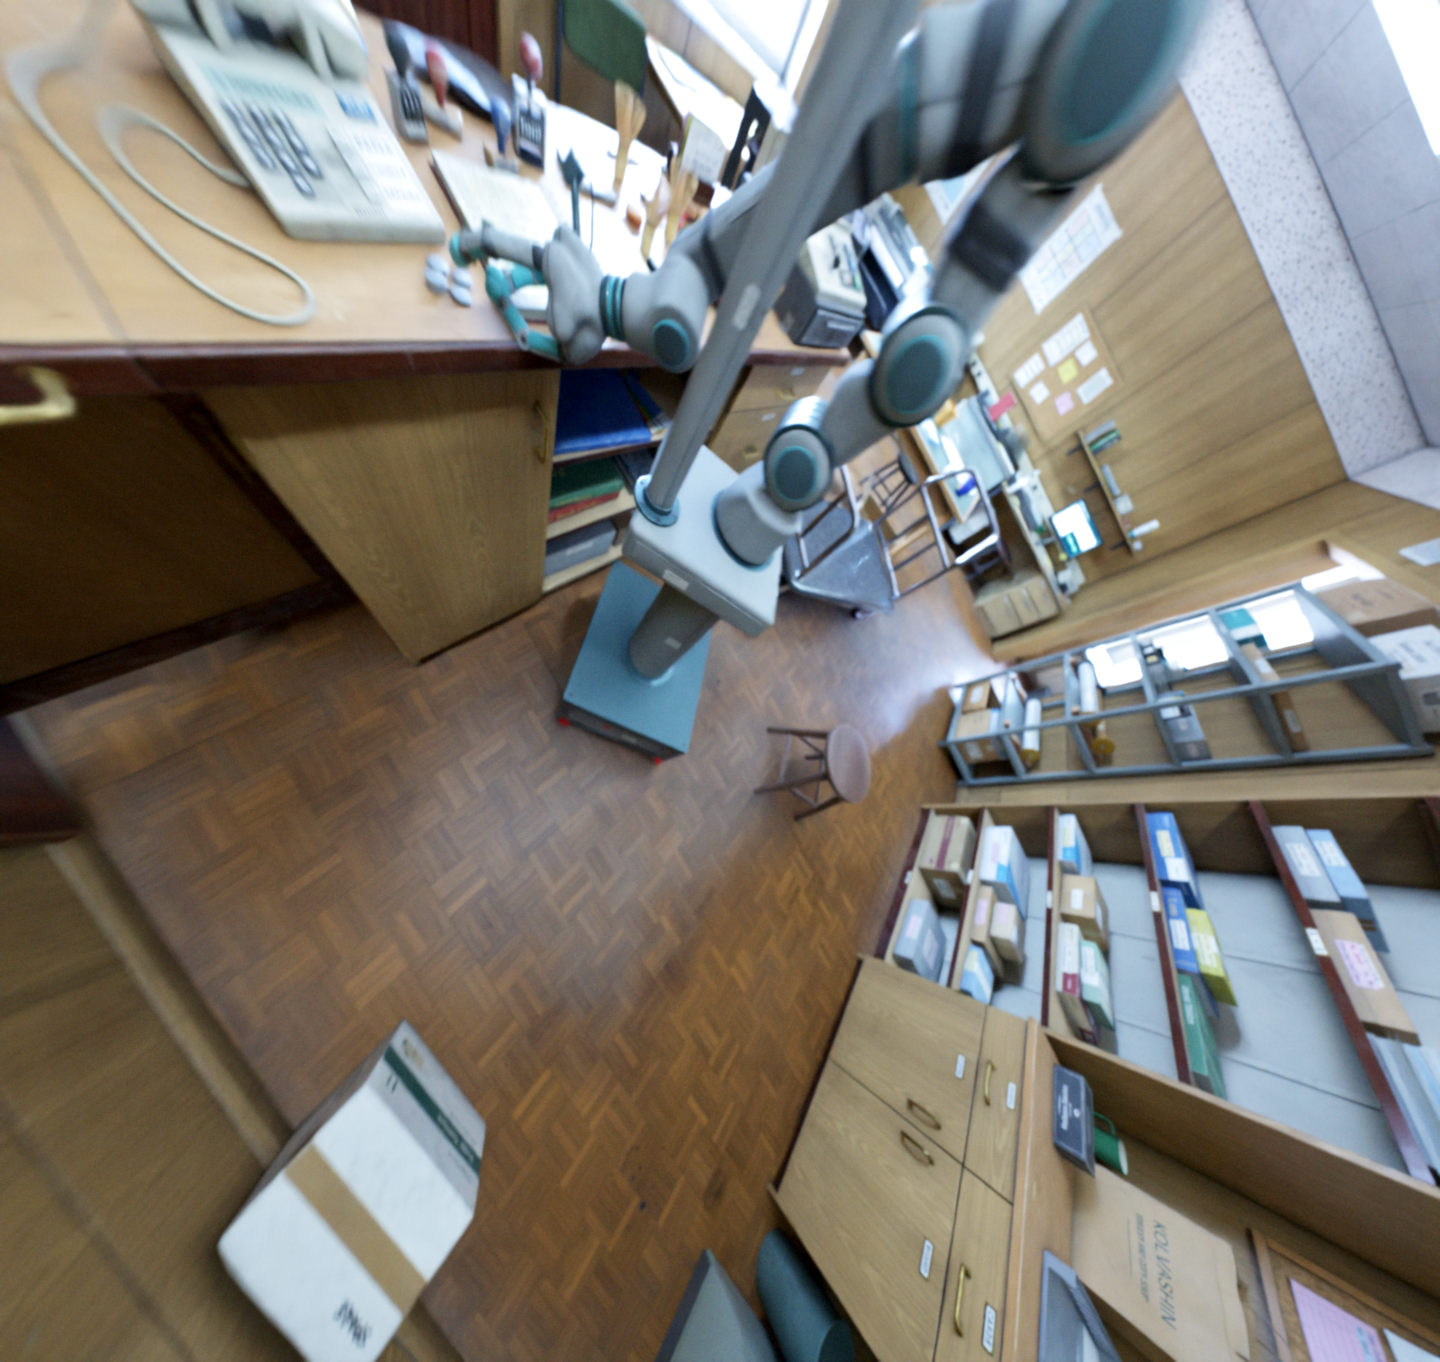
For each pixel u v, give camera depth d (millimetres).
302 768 854
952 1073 1105
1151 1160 979
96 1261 418
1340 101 1752
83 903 599
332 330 347
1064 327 3046
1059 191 267
